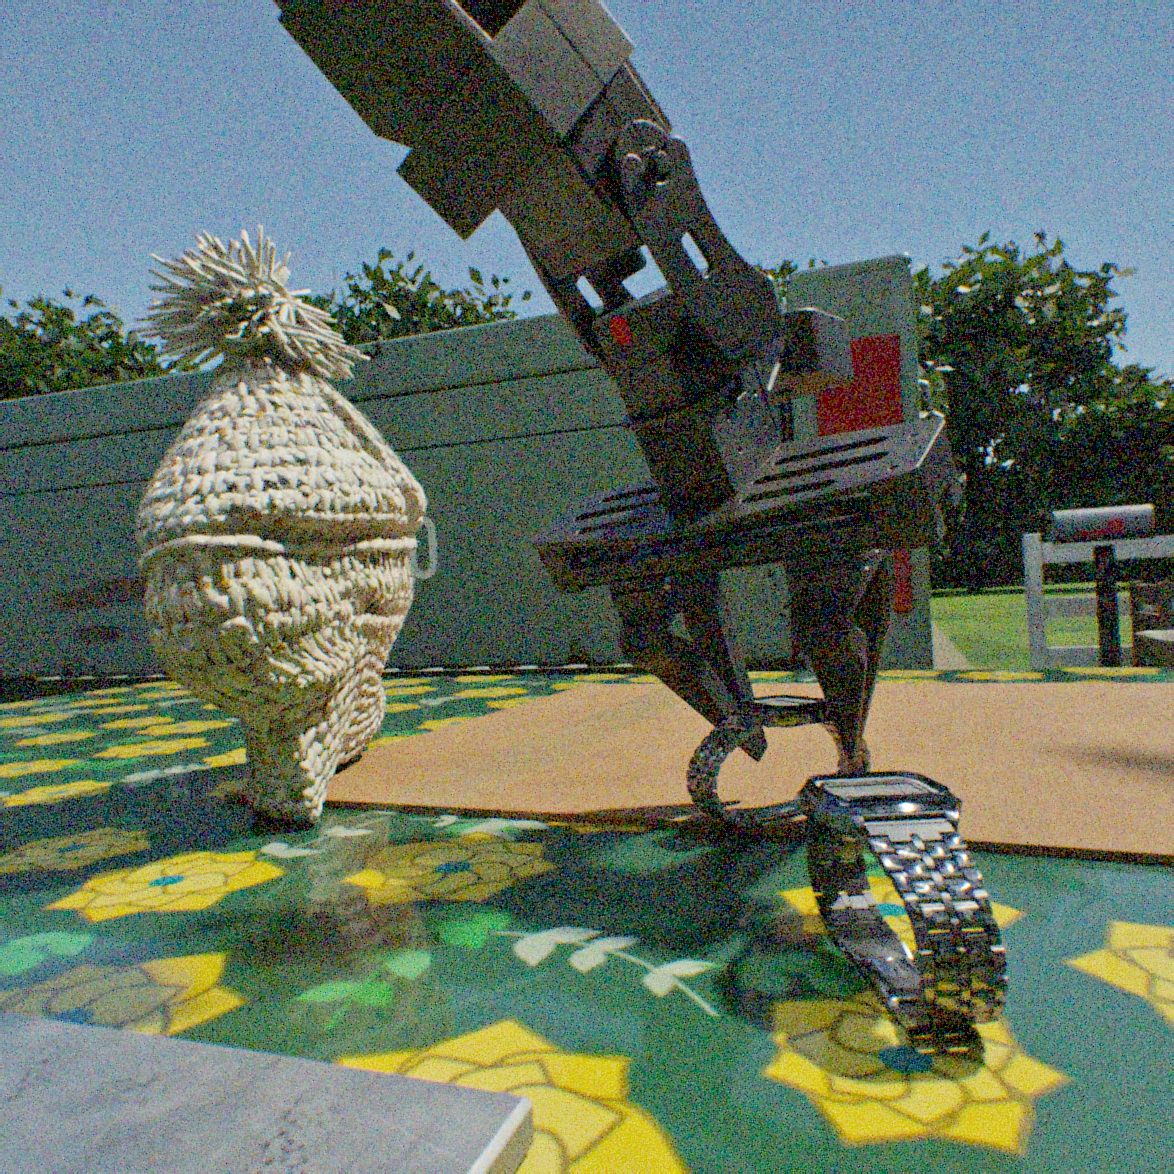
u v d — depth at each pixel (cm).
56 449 152.4
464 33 22.1
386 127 26.5
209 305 37.4
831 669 29.4
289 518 34.2
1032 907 23.4
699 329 26.3
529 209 26.1
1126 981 19.1
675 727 53.6
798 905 24.2
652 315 26.6
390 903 26.0
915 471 24.6
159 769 50.6
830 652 28.1
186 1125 14.0
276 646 33.1
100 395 148.9
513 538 123.5
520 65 22.6
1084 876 25.6
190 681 32.8
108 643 149.1
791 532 27.9
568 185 24.5
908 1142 14.0
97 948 23.9
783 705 31.4
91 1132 14.0
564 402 120.6
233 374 38.6
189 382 142.6
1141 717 49.6
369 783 41.7
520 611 123.3
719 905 24.5
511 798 37.1
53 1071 16.0
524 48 22.7
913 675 78.4
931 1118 14.6
